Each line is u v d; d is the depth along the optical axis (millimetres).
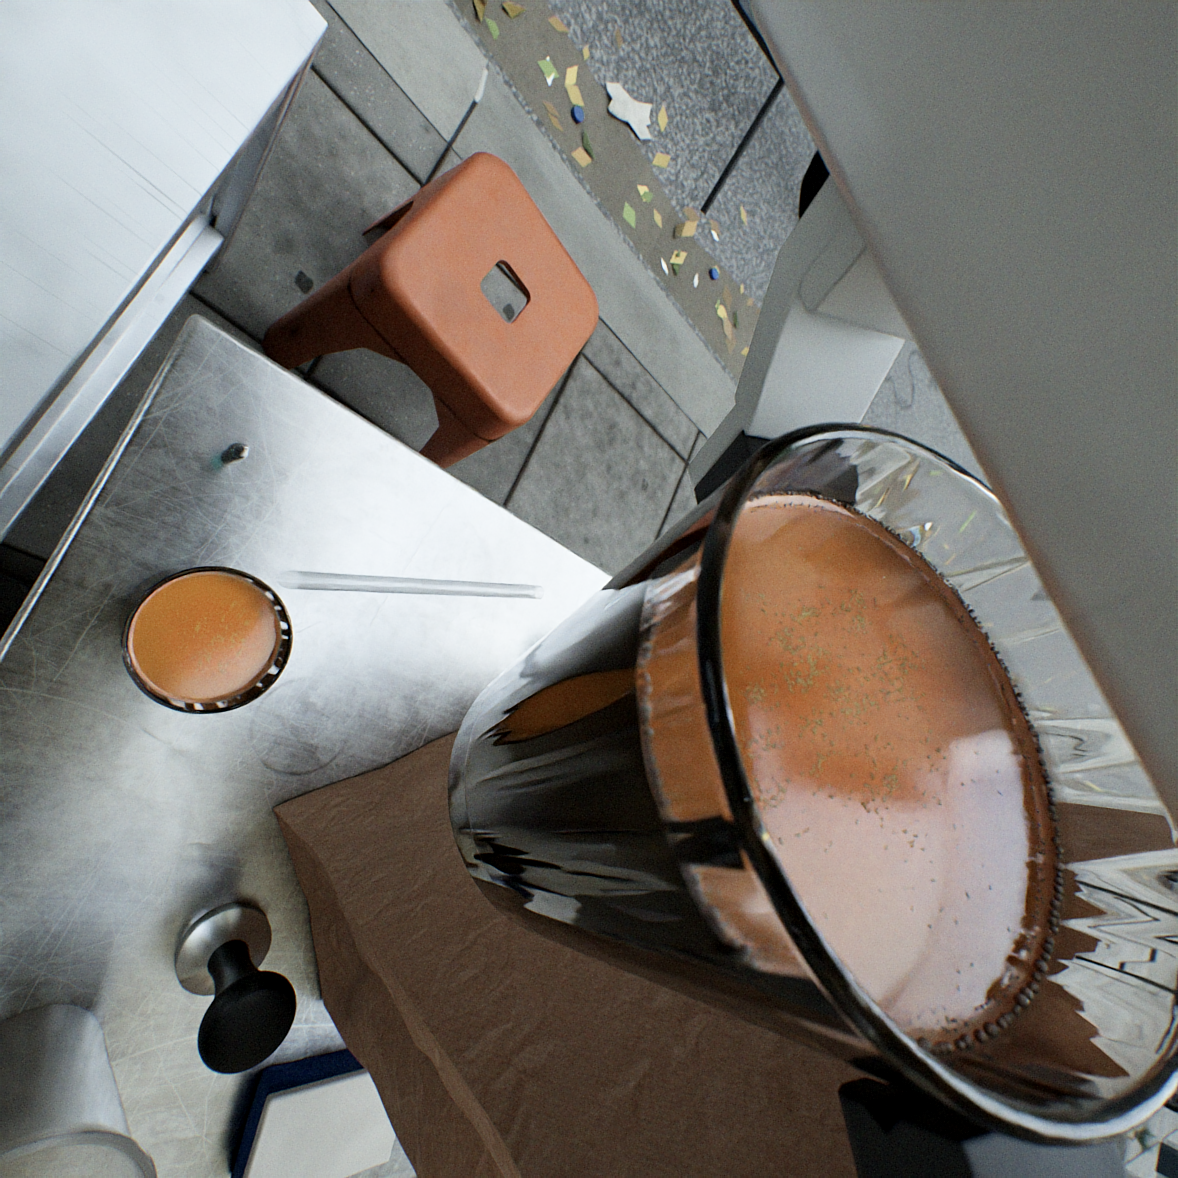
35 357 367
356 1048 370
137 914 344
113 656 329
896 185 53
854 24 59
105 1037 338
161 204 402
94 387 636
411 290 652
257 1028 306
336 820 367
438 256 671
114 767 332
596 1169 157
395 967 239
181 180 408
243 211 688
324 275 906
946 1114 56
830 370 83
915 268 51
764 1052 180
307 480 388
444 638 458
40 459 613
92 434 745
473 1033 201
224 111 422
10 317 360
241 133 429
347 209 922
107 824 332
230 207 650
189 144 410
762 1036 185
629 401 1329
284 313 875
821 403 86
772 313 80
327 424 394
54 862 319
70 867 324
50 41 365
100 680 326
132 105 390
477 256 703
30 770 311
